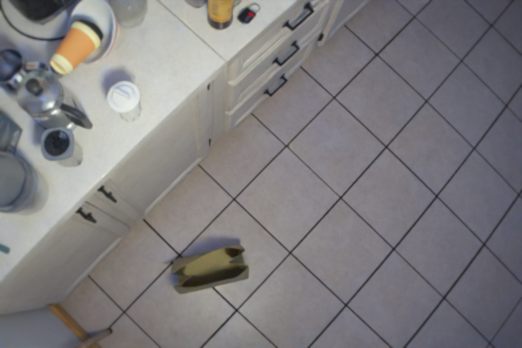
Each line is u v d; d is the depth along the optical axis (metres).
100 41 0.959
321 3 1.434
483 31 2.224
